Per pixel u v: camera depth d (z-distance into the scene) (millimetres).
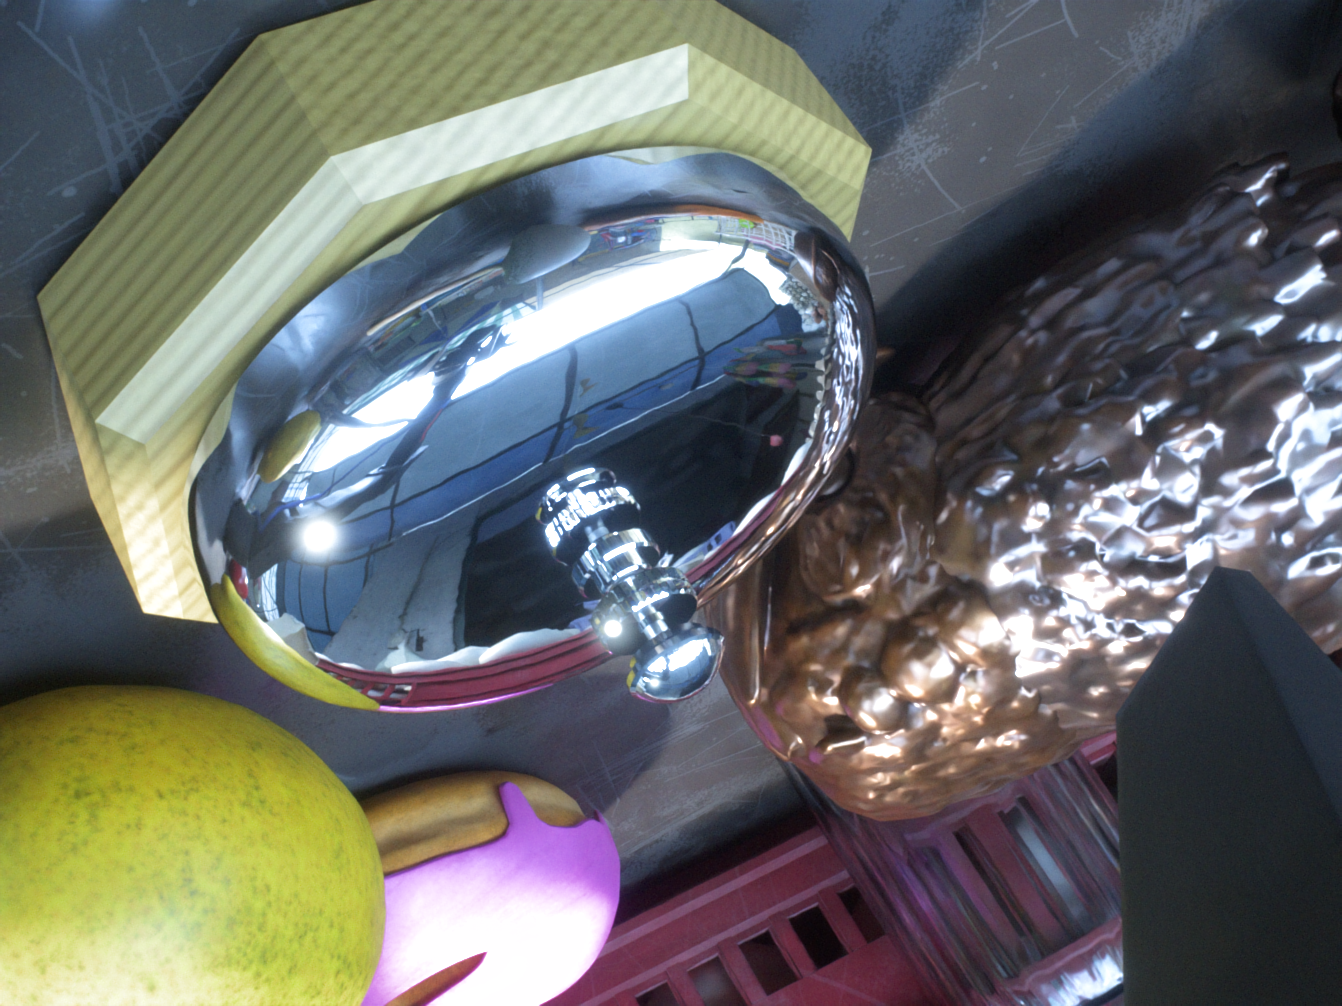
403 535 247
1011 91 336
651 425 251
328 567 249
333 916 322
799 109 270
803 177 275
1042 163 359
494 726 432
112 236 253
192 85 247
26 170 244
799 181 269
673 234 243
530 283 236
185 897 298
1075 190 372
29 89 235
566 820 434
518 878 417
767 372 258
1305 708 76
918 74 319
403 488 242
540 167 246
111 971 293
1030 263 386
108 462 257
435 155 238
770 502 282
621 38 247
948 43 317
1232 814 78
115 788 300
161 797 302
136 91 243
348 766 413
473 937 416
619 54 246
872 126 324
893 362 391
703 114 253
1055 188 368
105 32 234
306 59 241
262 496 244
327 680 271
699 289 244
